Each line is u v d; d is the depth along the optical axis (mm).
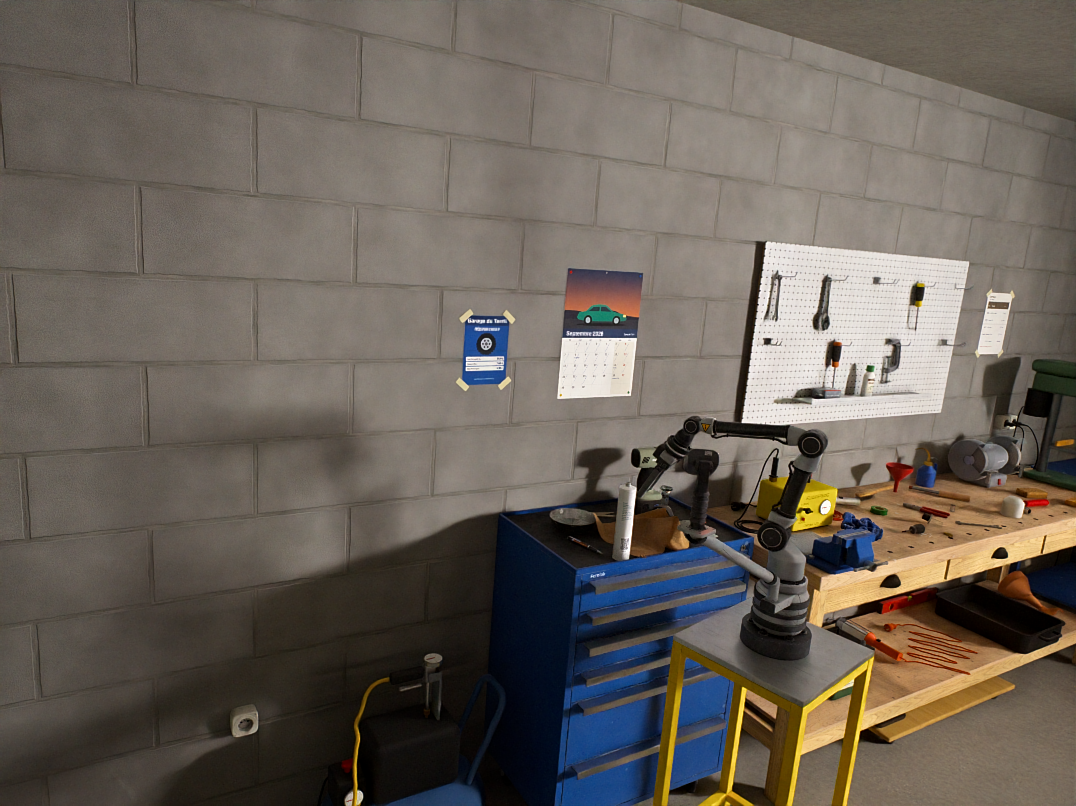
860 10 2291
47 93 1597
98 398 1769
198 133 1755
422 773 2080
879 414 3276
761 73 2564
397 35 1933
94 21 1611
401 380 2144
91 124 1647
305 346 1986
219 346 1879
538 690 2227
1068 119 3552
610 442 2580
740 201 2641
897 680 2959
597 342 2460
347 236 1979
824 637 2010
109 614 1885
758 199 2681
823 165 2808
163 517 1899
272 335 1938
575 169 2280
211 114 1760
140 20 1651
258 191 1847
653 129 2391
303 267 1940
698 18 2386
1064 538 3237
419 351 2152
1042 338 3877
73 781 1928
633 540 2283
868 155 2920
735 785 2654
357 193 1968
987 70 2835
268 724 2166
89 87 1631
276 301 1924
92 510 1814
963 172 3245
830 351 3021
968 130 3199
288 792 2247
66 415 1743
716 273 2657
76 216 1670
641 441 2650
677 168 2472
